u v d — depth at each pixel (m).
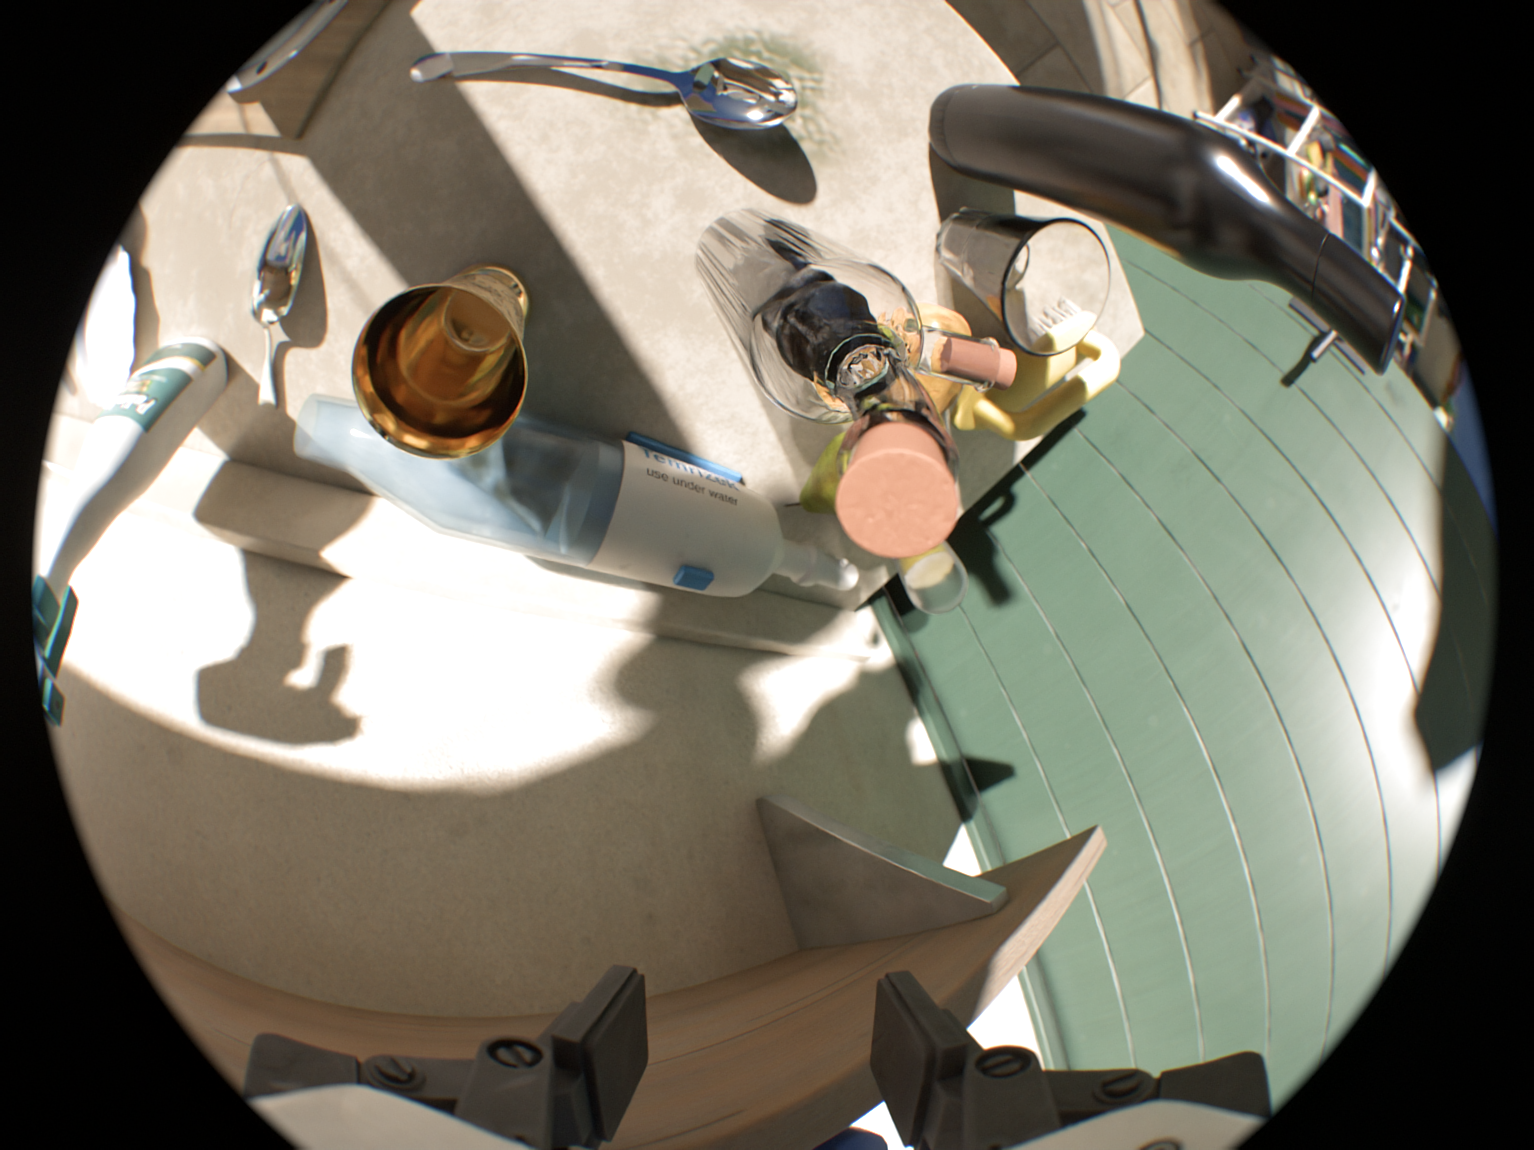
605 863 0.245
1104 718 0.429
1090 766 0.427
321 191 0.091
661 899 0.249
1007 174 0.144
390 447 0.242
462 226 0.158
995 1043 0.269
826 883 0.271
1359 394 0.149
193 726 0.097
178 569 0.119
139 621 0.076
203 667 0.119
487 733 0.251
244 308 0.107
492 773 0.237
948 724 0.594
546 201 0.167
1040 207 0.215
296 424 0.190
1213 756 0.306
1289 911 0.143
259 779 0.124
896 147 0.180
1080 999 0.309
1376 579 0.151
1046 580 0.527
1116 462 0.463
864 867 0.252
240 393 0.144
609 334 0.245
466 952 0.155
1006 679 0.546
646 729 0.332
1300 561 0.250
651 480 0.271
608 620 0.357
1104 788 0.404
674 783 0.316
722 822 0.317
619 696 0.336
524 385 0.163
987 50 0.114
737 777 0.353
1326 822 0.150
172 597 0.109
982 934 0.154
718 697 0.397
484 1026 0.115
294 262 0.108
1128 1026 0.237
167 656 0.094
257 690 0.148
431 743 0.221
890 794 0.446
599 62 0.105
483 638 0.290
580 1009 0.053
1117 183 0.088
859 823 0.395
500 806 0.227
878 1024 0.068
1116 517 0.458
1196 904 0.255
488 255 0.178
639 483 0.265
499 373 0.199
